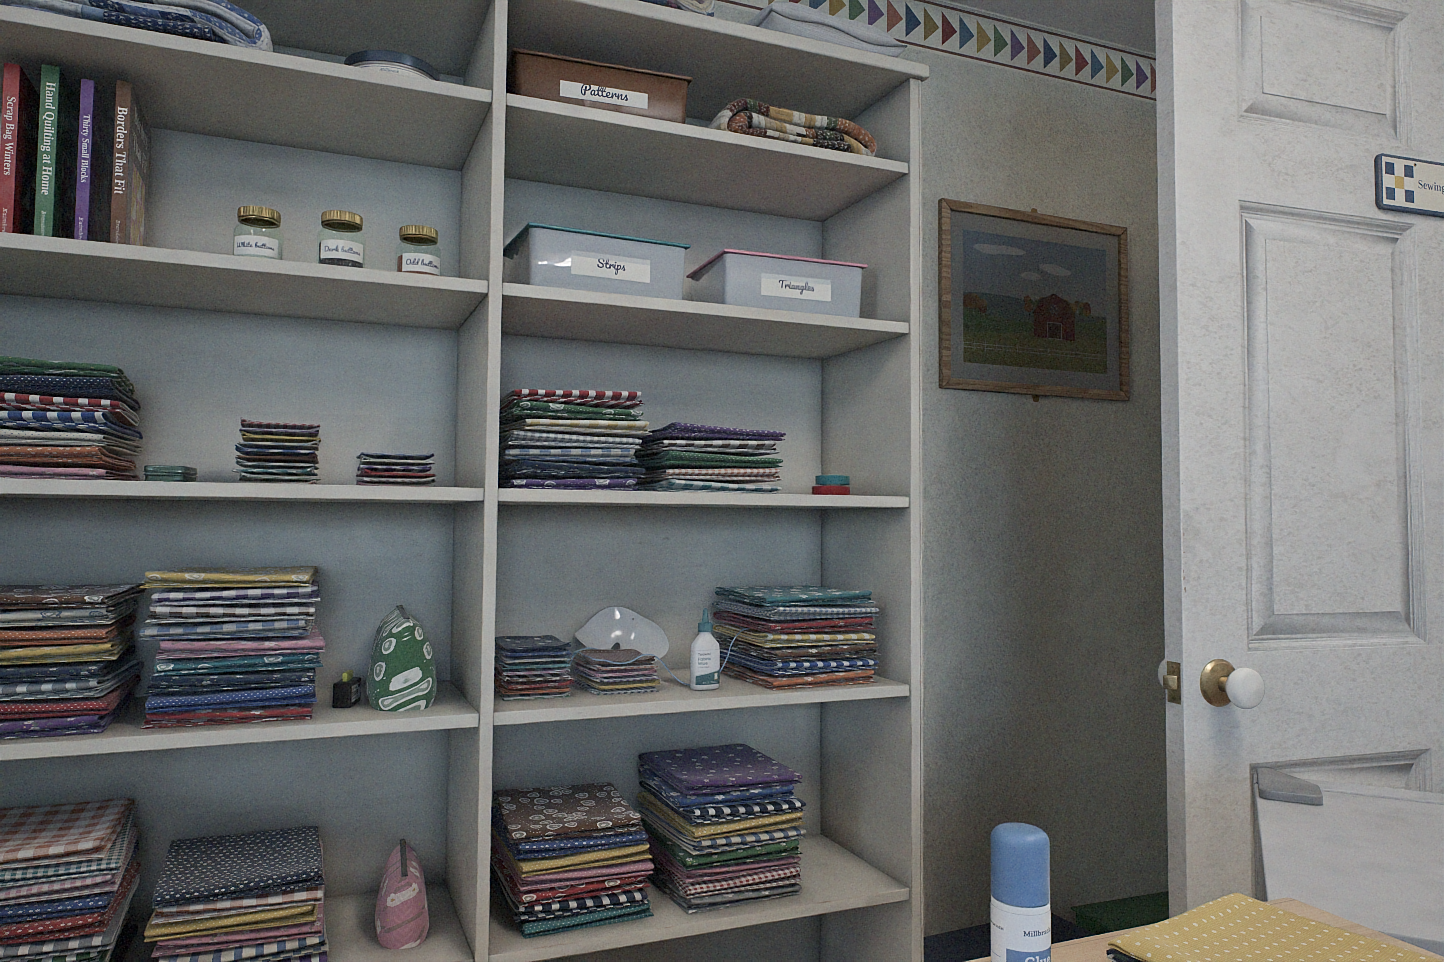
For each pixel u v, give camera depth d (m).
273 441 1.540
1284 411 1.426
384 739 1.742
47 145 1.383
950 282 2.263
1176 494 1.367
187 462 1.642
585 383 1.912
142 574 1.610
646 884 1.627
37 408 1.331
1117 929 2.157
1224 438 1.388
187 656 1.363
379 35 1.691
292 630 1.441
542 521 1.868
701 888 1.648
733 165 1.795
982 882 2.245
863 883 1.781
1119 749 2.417
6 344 1.552
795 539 2.073
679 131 1.653
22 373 1.338
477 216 1.641
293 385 1.710
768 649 1.763
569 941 1.526
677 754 1.873
